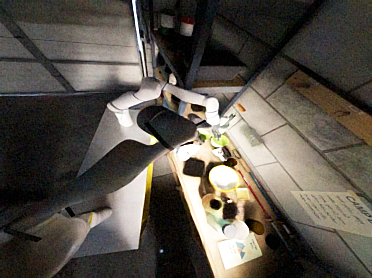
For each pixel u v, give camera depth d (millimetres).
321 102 488
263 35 645
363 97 408
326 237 609
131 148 180
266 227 750
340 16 411
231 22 808
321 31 457
